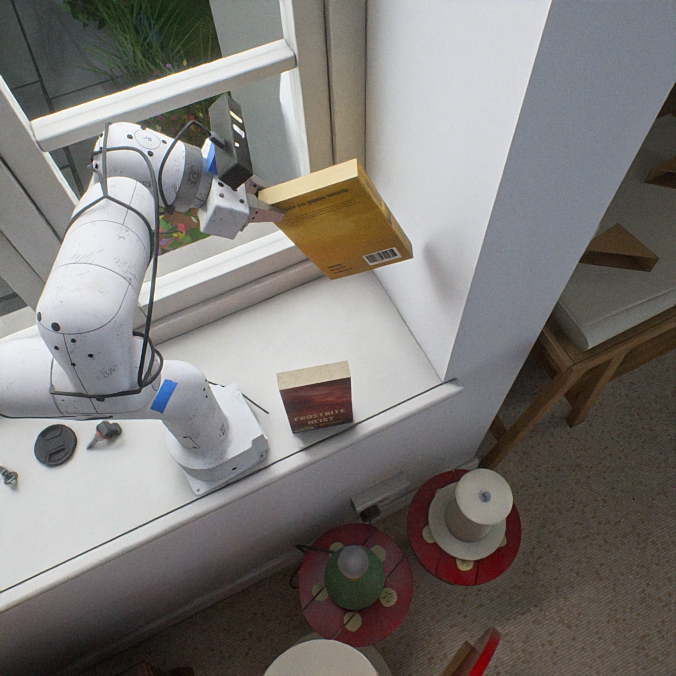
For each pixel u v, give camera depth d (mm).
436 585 1732
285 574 1754
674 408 1973
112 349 532
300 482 1178
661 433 1934
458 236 769
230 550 1363
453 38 595
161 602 1470
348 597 1304
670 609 1692
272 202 752
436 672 1629
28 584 925
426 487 1545
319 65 796
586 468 1885
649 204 1198
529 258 812
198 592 1568
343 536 1524
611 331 1076
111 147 620
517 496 1848
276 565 1670
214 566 1417
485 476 1299
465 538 1432
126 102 734
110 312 522
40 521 970
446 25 597
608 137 650
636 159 1254
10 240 782
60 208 794
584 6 473
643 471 1877
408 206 883
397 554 1501
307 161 939
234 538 1294
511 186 642
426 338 1057
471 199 696
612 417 1963
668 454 1901
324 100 848
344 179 719
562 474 1877
